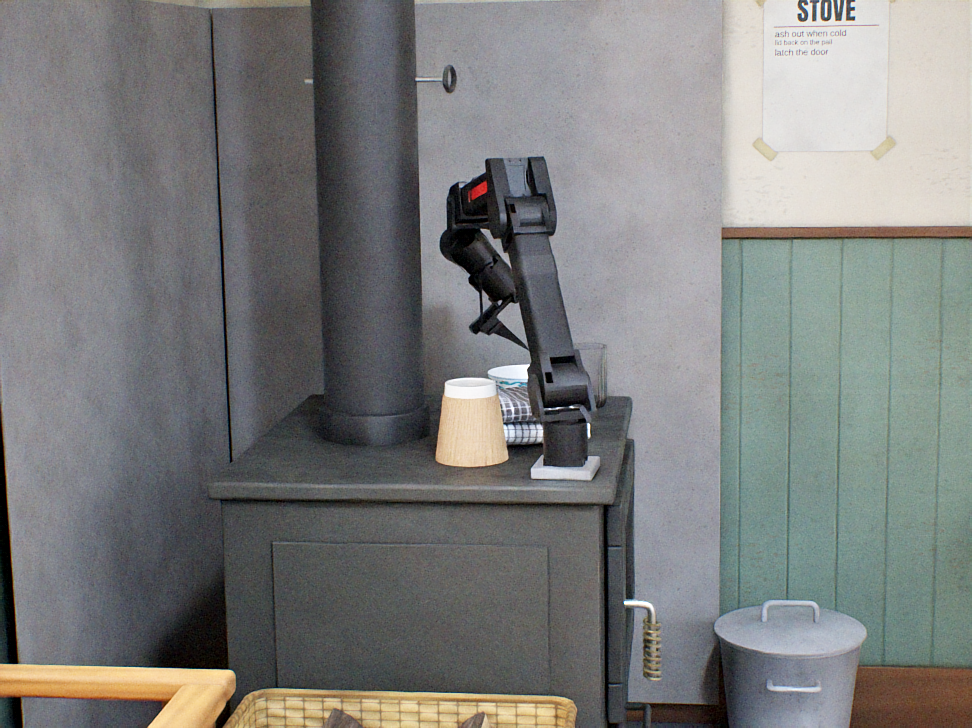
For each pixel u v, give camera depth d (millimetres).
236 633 2338
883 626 3128
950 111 2957
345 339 2484
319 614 2314
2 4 2133
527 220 2379
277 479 2298
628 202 3016
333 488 2270
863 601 3123
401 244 2471
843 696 2880
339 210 2454
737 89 2993
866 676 3136
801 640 2858
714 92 2965
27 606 2219
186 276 2906
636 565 3129
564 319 2323
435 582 2287
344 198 2447
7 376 2152
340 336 2488
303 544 2300
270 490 2281
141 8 2666
